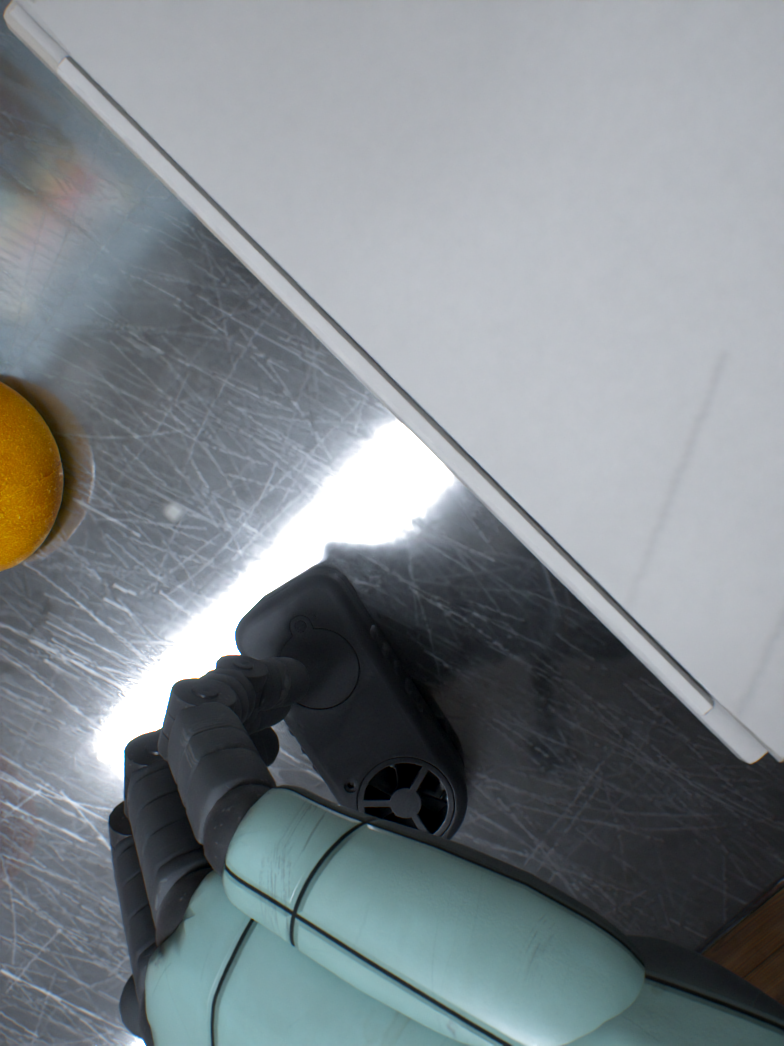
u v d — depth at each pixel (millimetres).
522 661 252
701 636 97
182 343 245
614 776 256
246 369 245
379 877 100
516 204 91
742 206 90
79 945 275
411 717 237
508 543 248
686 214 91
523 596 250
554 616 250
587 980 90
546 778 257
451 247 92
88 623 259
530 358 94
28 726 265
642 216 91
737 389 93
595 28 88
